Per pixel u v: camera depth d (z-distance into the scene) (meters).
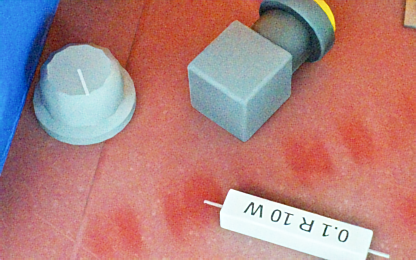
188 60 0.402
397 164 0.375
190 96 0.384
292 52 0.377
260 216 0.353
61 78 0.374
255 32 0.375
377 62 0.400
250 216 0.354
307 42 0.381
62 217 0.366
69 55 0.380
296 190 0.370
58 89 0.372
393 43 0.404
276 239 0.355
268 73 0.365
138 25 0.412
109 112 0.379
